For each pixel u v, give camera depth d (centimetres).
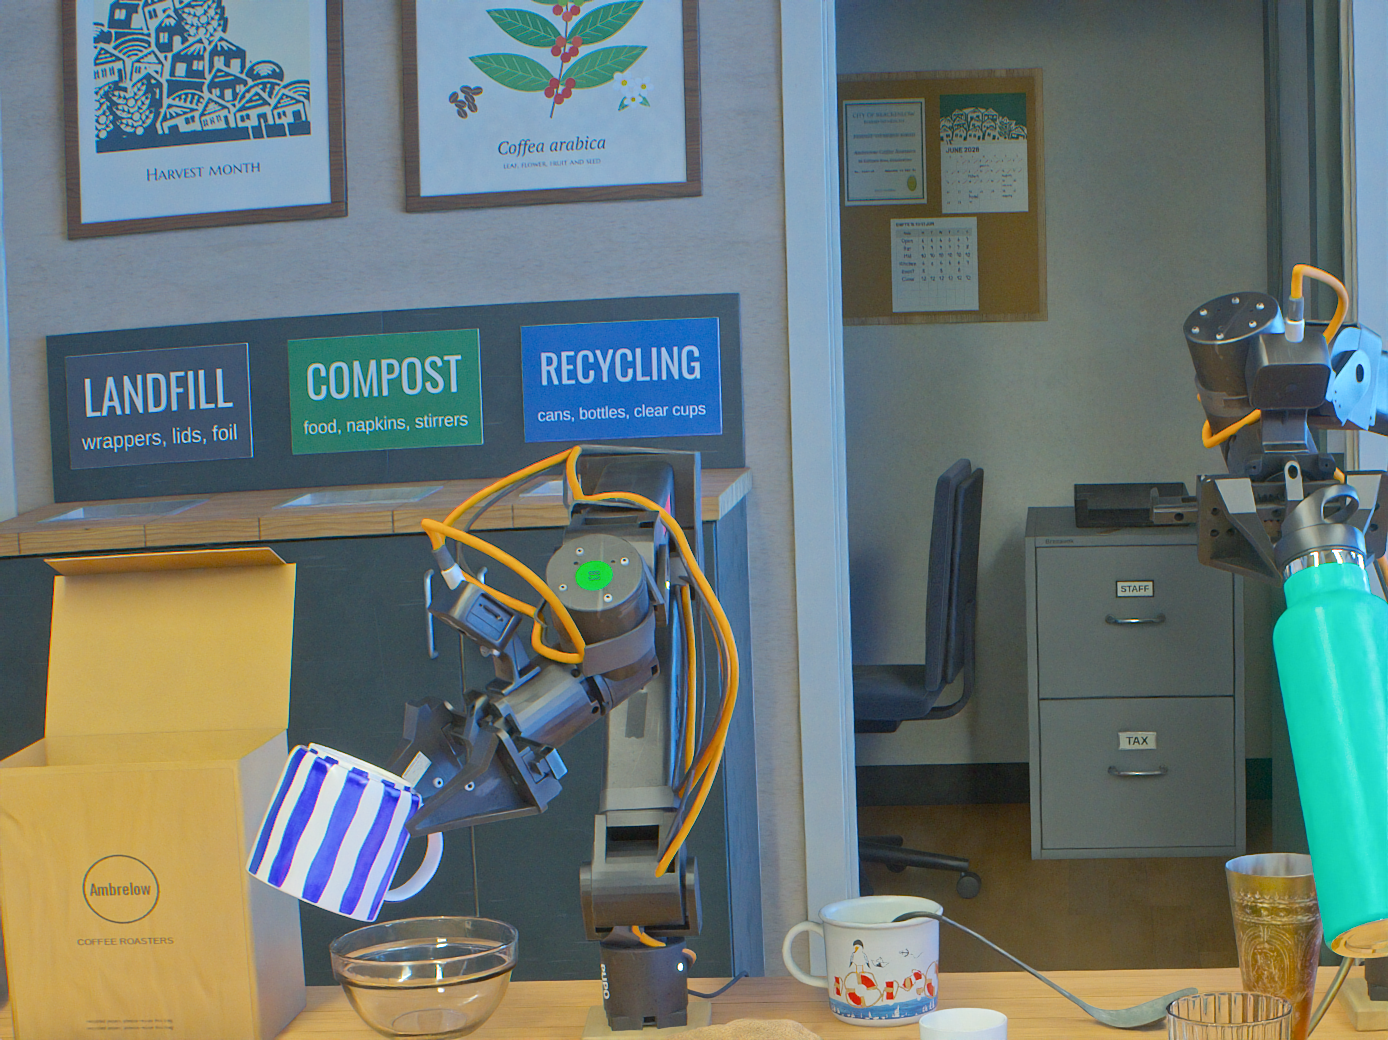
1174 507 185.1
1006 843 693.4
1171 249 700.4
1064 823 674.4
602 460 219.8
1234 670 665.5
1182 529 665.9
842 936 220.0
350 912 186.0
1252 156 694.2
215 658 226.2
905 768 734.3
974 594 641.6
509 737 185.7
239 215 502.6
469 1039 221.0
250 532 470.5
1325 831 170.9
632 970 215.0
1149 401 710.2
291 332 508.3
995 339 706.4
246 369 509.6
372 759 482.7
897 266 700.2
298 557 473.9
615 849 212.3
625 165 501.2
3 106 499.0
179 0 492.5
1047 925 618.0
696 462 220.6
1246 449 188.1
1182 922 618.2
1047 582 660.0
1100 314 704.7
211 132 499.0
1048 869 666.9
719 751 210.6
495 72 496.7
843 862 534.7
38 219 504.6
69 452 513.7
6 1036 224.5
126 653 226.6
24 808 214.8
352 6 495.1
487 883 488.2
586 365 509.7
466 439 513.1
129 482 515.3
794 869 536.4
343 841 184.3
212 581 226.9
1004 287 701.6
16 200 503.6
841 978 221.2
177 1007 218.4
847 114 690.4
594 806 484.8
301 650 477.9
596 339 508.5
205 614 226.6
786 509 519.3
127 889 216.2
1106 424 711.7
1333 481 185.7
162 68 495.8
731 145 502.2
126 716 226.1
